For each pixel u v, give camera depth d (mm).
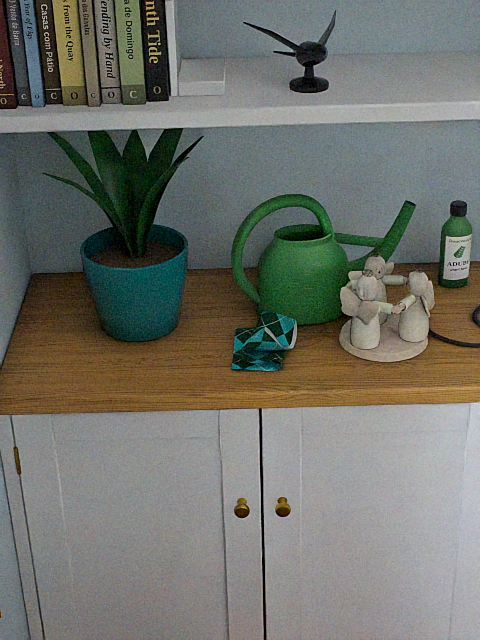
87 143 1902
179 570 1853
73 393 1664
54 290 1954
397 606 1895
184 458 1742
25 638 1884
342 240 1806
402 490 1776
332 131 1895
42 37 1594
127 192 1787
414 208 1789
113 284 1720
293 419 1700
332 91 1661
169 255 1803
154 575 1857
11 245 1856
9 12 1573
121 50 1592
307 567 1852
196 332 1813
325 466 1752
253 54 1830
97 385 1682
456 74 1718
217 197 1952
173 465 1748
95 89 1615
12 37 1590
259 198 1954
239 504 1751
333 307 1819
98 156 1768
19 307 1908
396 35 1817
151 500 1781
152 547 1828
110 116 1609
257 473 1749
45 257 2006
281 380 1681
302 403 1662
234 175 1933
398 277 1767
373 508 1793
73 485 1766
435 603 1893
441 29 1813
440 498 1784
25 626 1887
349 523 1807
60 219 1970
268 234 1987
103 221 1972
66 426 1703
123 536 1817
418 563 1850
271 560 1835
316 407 1690
